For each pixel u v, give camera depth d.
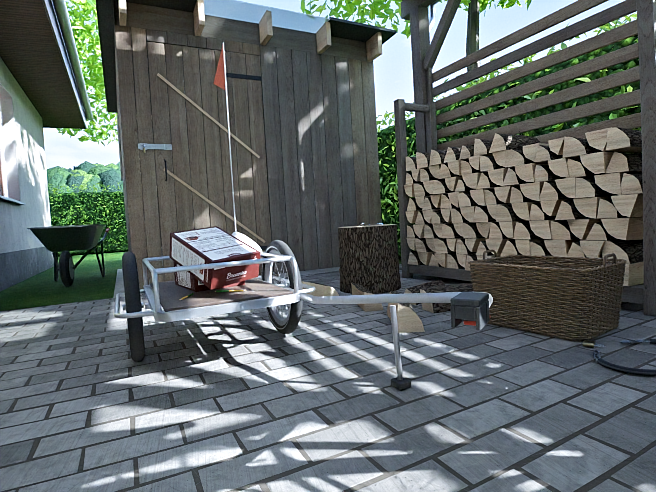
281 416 0.969
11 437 0.916
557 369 1.140
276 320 1.732
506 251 2.251
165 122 3.087
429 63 3.147
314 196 3.695
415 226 2.920
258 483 0.716
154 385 1.203
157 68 3.047
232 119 3.324
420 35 3.175
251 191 3.416
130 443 0.872
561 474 0.683
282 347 1.515
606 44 2.033
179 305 1.211
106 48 3.591
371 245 2.491
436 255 2.751
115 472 0.764
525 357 1.255
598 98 2.398
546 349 1.317
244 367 1.317
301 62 3.591
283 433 0.887
